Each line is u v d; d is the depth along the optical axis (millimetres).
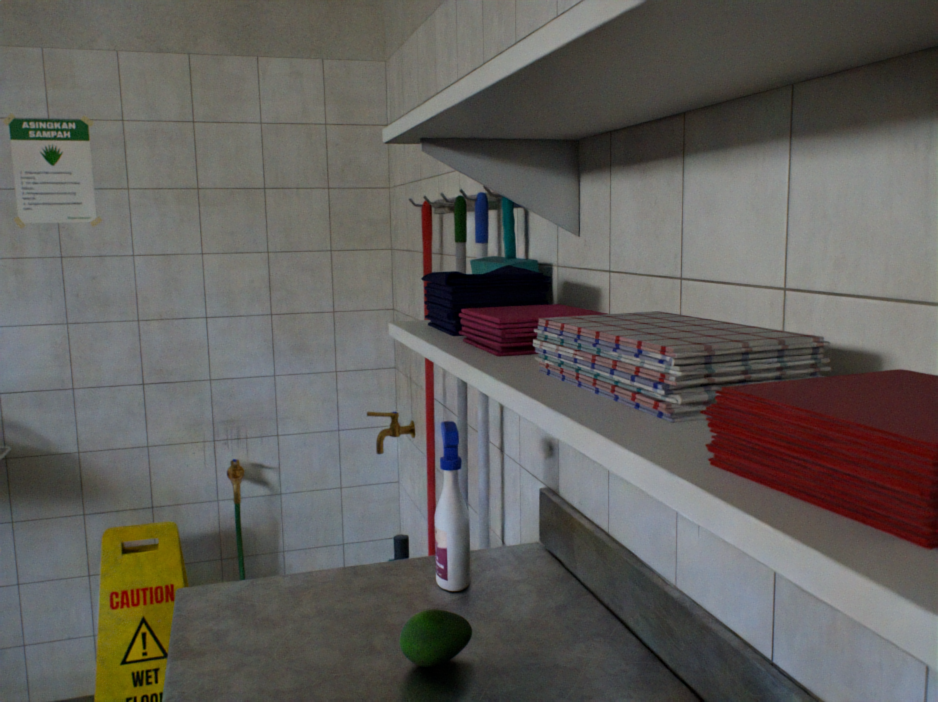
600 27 564
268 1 2586
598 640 1162
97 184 2520
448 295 1151
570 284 1368
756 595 924
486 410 1709
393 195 2713
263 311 2705
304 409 2785
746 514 431
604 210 1232
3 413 2533
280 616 1252
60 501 2611
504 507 1776
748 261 902
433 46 2118
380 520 2911
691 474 500
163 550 2491
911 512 384
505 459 1751
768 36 602
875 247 727
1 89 2418
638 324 777
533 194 1289
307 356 2764
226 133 2602
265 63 2607
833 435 429
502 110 956
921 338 685
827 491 425
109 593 2438
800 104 809
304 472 2813
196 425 2694
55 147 2475
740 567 951
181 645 1171
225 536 2768
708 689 998
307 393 2781
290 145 2660
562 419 661
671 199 1048
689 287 1019
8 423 2540
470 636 1118
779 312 857
